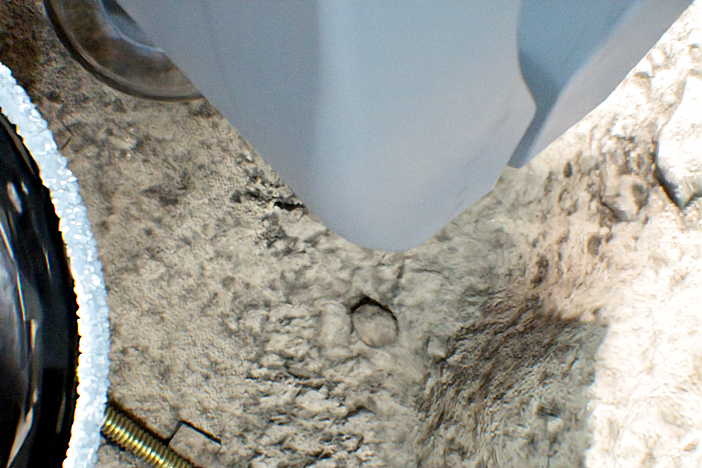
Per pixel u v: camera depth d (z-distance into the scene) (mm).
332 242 335
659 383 263
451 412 306
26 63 323
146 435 311
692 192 278
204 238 330
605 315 281
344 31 85
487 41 101
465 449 298
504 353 299
